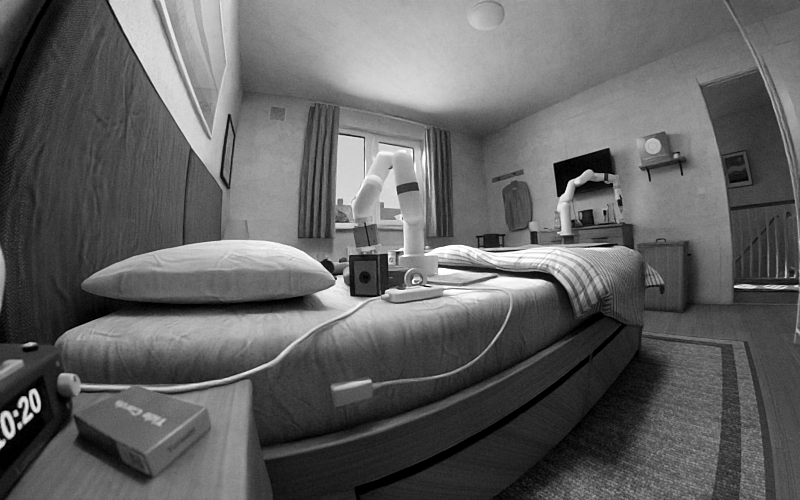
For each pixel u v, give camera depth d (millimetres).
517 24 1664
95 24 197
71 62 177
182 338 253
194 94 901
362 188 972
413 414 349
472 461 393
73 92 199
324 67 2229
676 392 619
